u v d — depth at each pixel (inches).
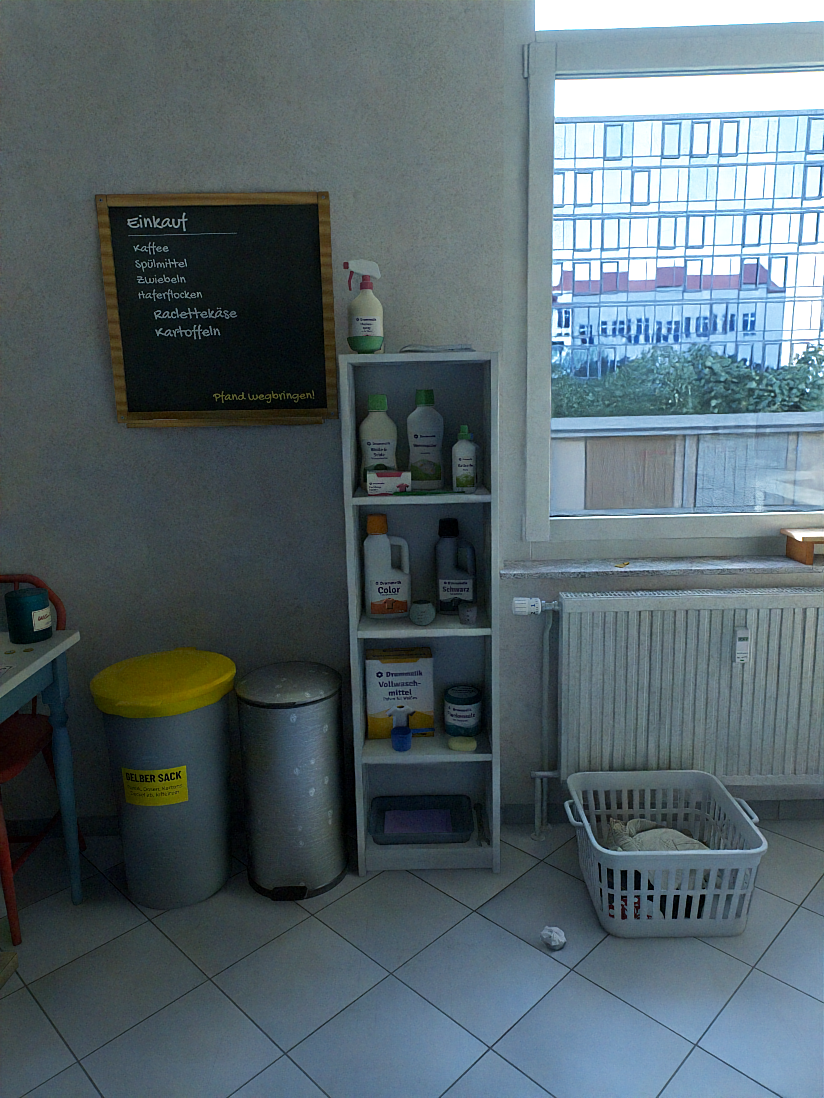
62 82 79.82
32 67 79.56
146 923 79.26
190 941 76.50
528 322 88.69
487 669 86.84
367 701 86.68
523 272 88.41
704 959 72.73
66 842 80.94
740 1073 60.89
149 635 90.77
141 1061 63.09
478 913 79.54
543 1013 66.78
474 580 85.20
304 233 82.20
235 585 89.73
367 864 86.67
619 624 86.46
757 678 87.74
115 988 70.80
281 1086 60.45
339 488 87.71
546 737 92.24
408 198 82.05
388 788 93.87
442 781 93.75
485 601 87.45
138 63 79.53
